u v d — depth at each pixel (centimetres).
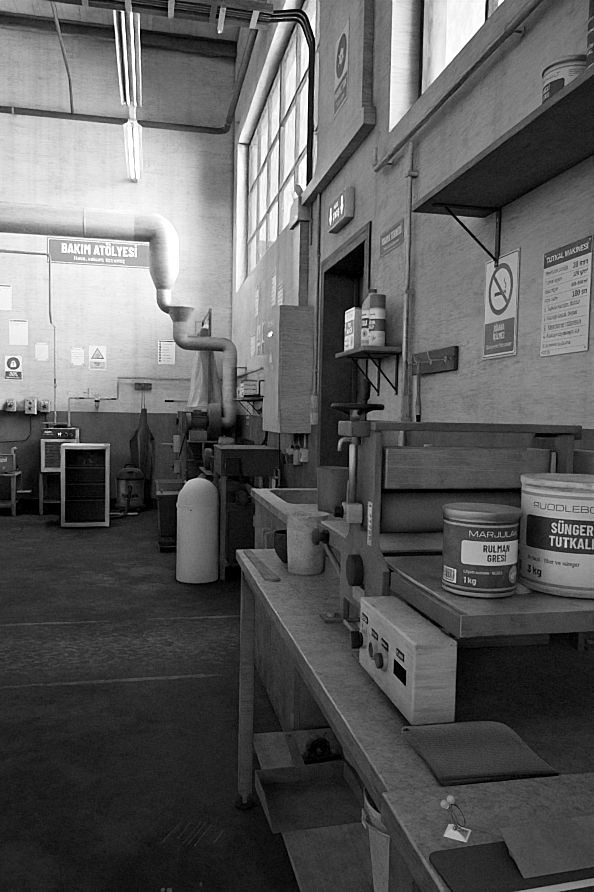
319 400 430.3
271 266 609.8
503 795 70.6
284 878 188.7
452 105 246.9
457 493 136.8
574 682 115.0
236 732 274.4
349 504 132.1
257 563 198.4
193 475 817.6
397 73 311.1
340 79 391.8
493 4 250.0
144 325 876.5
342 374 428.2
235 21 445.4
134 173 815.6
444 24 314.0
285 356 450.2
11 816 214.8
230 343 754.4
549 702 106.7
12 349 846.8
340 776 198.5
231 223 890.4
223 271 892.1
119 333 870.9
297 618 147.9
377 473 127.0
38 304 849.7
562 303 179.8
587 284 169.6
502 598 103.9
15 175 835.5
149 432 878.6
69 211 706.3
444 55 314.9
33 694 306.9
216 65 874.7
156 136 865.4
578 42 174.4
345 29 382.5
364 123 329.8
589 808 68.5
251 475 522.3
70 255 853.4
